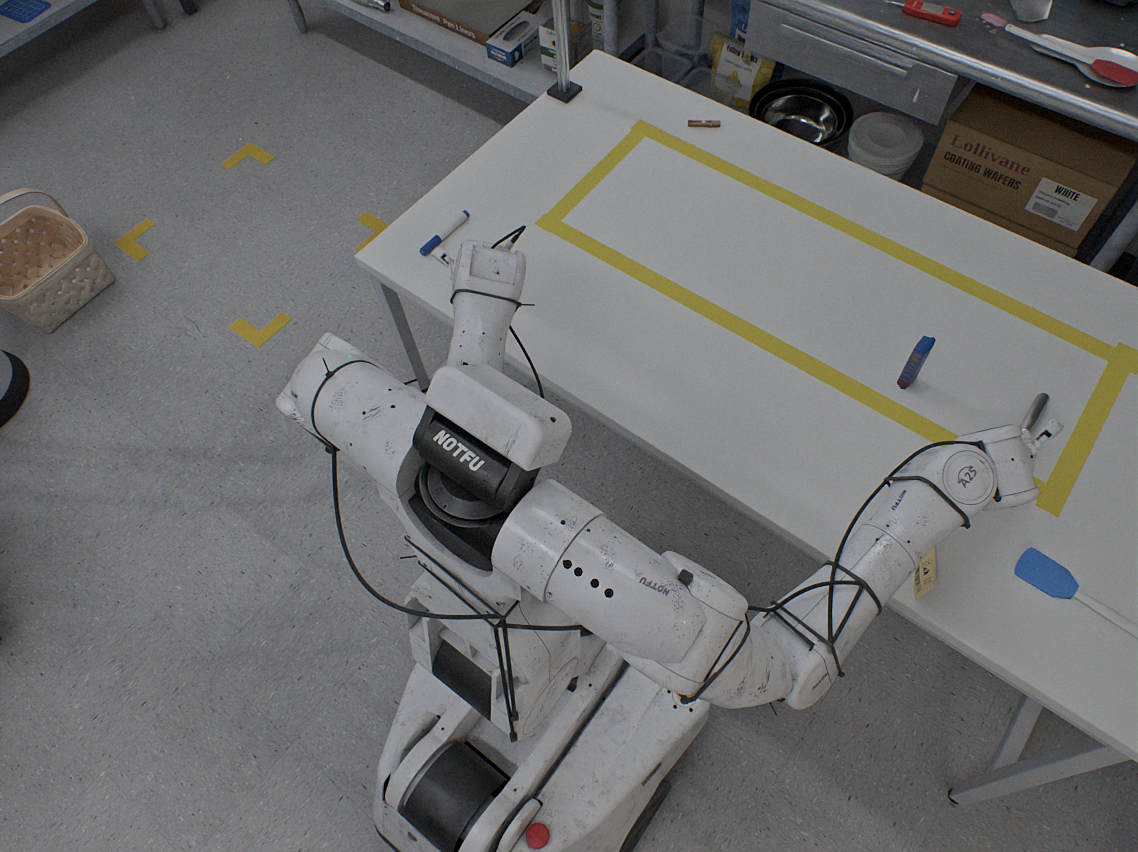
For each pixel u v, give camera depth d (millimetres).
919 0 1715
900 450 1363
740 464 1363
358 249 2642
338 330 2474
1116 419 1374
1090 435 1360
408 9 2876
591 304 1554
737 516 2099
